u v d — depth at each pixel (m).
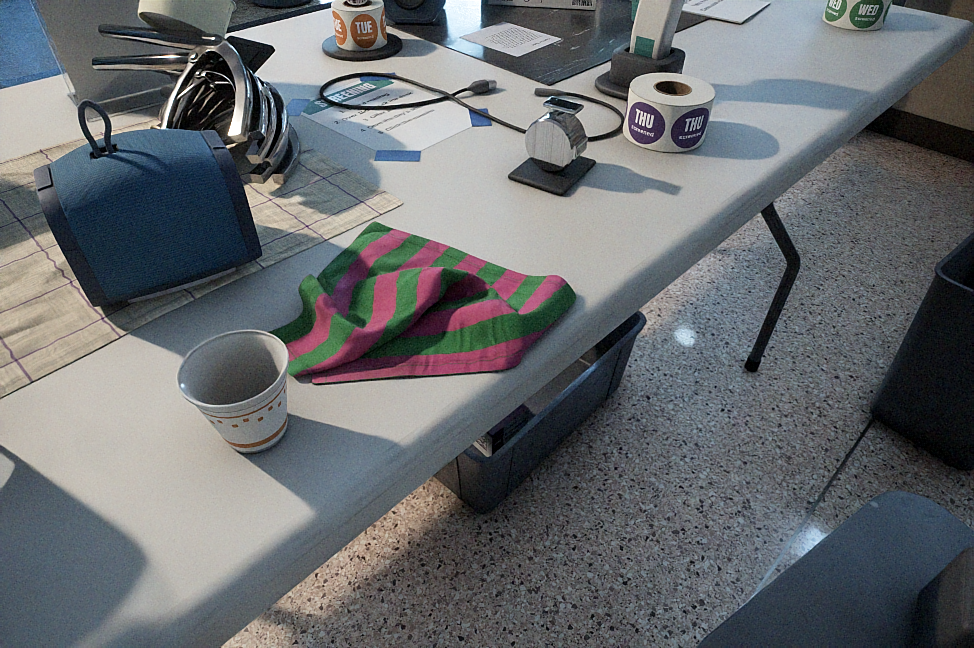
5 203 0.560
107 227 0.408
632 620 1.026
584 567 1.092
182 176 0.421
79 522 0.332
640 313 1.285
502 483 1.128
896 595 0.600
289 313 0.458
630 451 1.275
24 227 0.533
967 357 1.128
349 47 0.838
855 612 0.587
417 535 1.132
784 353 1.490
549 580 1.074
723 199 0.583
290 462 0.362
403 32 0.916
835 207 1.977
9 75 2.671
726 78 0.802
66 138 0.656
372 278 0.467
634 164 0.631
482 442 1.237
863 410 1.363
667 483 1.220
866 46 0.898
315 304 0.426
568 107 0.562
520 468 1.162
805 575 0.613
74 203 0.400
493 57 0.841
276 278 0.488
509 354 0.420
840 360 1.475
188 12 0.571
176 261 0.444
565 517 1.163
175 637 0.296
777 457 1.269
